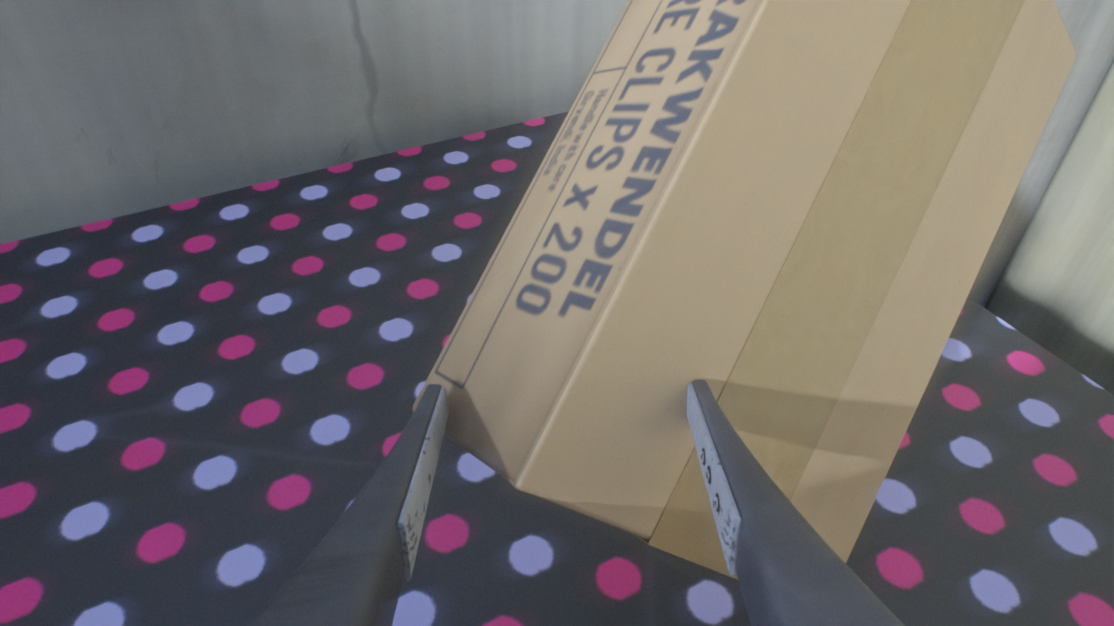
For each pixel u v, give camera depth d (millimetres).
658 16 197
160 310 411
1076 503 333
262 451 341
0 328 397
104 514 315
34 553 300
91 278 430
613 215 174
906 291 230
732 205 177
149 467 333
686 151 166
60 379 371
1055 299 1253
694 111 170
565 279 177
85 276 431
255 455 340
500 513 321
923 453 352
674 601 293
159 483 327
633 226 168
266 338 397
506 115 629
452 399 189
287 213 484
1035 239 1252
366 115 567
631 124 184
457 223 481
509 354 180
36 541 304
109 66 465
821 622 108
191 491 324
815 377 211
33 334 394
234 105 516
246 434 349
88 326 400
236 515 316
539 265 186
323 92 541
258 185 508
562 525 317
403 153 546
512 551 307
